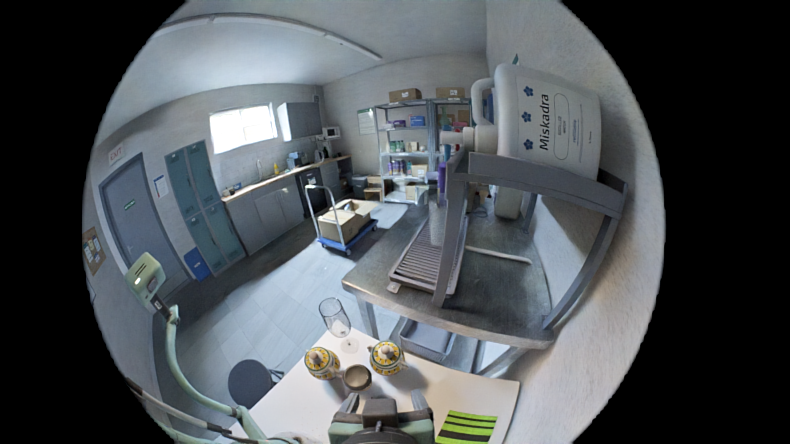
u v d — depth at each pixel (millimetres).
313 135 3020
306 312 1356
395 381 336
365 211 2070
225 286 1621
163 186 1129
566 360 119
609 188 76
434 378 325
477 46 1250
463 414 213
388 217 2780
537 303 289
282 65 1630
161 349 550
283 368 884
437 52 1708
